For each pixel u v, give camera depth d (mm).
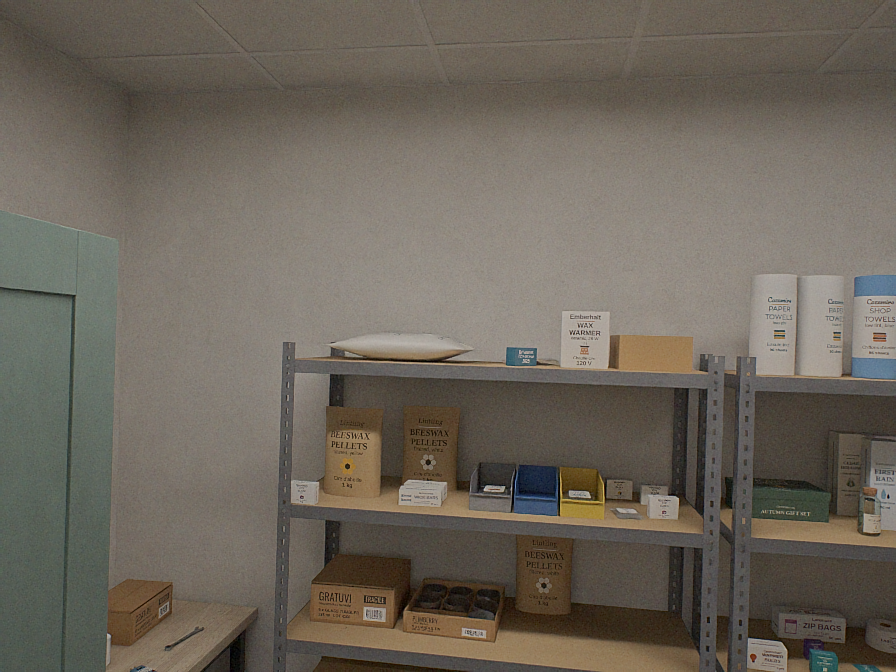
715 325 2153
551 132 2237
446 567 2285
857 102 2091
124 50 2094
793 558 2114
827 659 1752
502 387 2258
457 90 2287
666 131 2179
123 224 2466
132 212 2473
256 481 2393
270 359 2387
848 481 1941
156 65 2204
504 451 2256
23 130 1988
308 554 2361
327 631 1931
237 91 2408
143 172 2466
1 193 1916
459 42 1966
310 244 2365
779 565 2120
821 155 2106
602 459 2206
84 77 2239
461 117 2284
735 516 1697
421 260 2303
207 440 2423
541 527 1768
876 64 2030
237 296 2407
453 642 1885
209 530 2420
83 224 2255
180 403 2440
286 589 1875
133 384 2469
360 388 2335
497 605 2038
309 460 2362
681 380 1715
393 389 2317
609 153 2207
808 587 2106
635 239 2193
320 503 1896
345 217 2346
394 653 1828
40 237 1082
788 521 1854
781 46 1929
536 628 1994
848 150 2094
